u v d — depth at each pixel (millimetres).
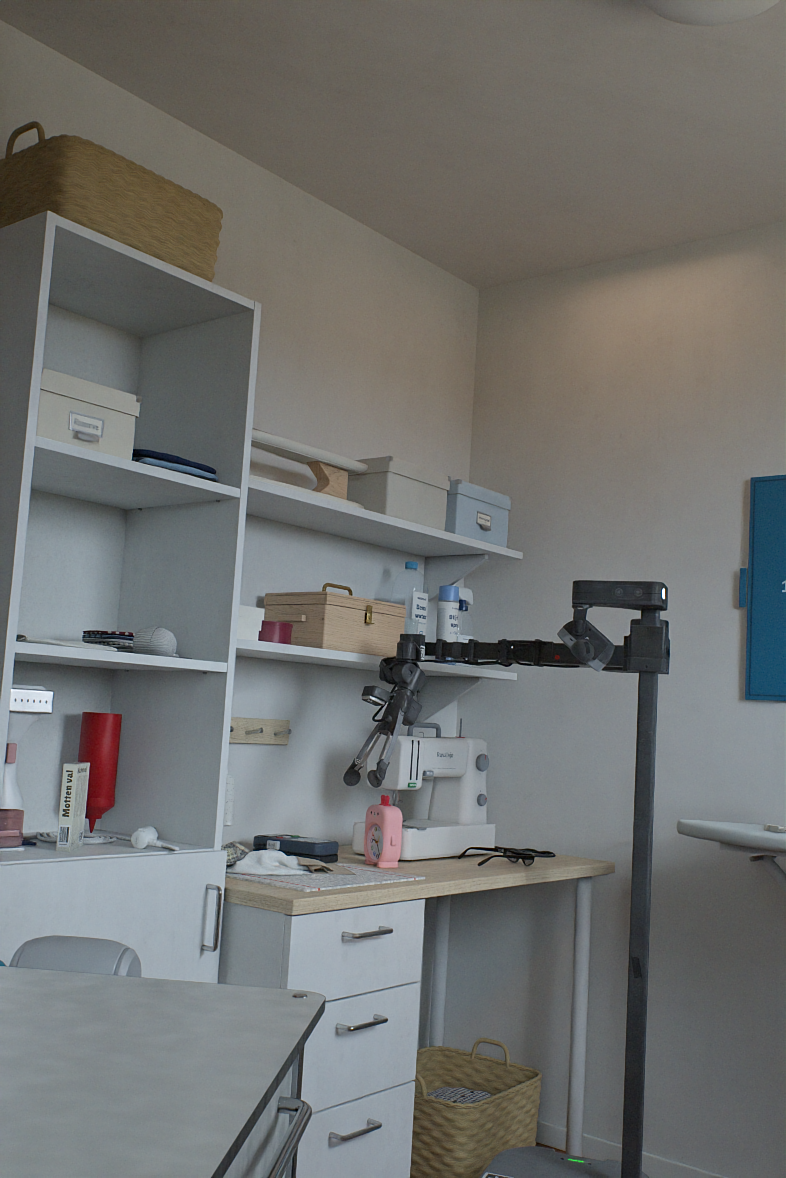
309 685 2958
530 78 2410
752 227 3047
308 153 2787
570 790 3180
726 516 2996
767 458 2946
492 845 3004
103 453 2027
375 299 3201
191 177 2692
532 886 3217
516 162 2771
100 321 2445
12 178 2133
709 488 3035
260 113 2614
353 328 3126
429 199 2994
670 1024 2922
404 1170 2335
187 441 2396
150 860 2058
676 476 3098
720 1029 2842
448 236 3215
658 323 3188
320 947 2160
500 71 2391
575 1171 2483
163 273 2153
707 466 3046
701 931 2902
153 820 2318
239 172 2812
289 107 2581
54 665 2343
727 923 2863
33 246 1961
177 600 2355
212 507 2323
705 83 2390
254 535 2821
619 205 2965
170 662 2131
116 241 2059
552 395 3376
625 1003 3004
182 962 2109
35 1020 783
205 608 2299
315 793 2966
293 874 2372
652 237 3144
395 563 3241
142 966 2039
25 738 2287
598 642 2444
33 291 1944
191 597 2329
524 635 3335
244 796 2774
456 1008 3323
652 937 2980
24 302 1957
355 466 2813
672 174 2785
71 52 2414
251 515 2815
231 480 2298
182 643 2329
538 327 3436
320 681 2991
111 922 1990
